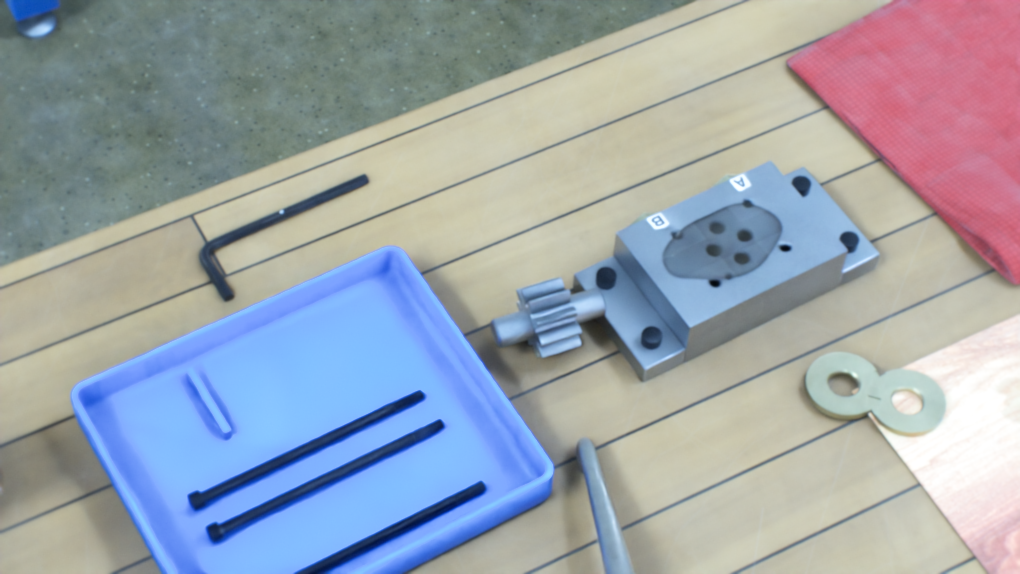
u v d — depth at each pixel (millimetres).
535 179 1034
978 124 1056
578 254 1007
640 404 957
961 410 959
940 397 958
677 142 1051
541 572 904
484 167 1038
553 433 946
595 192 1031
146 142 2201
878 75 1072
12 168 2175
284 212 1012
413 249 1006
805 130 1058
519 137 1050
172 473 925
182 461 929
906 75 1074
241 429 940
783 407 958
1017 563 913
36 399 950
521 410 953
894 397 962
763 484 934
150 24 2301
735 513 925
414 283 976
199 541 905
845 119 1058
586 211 1023
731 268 968
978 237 1018
